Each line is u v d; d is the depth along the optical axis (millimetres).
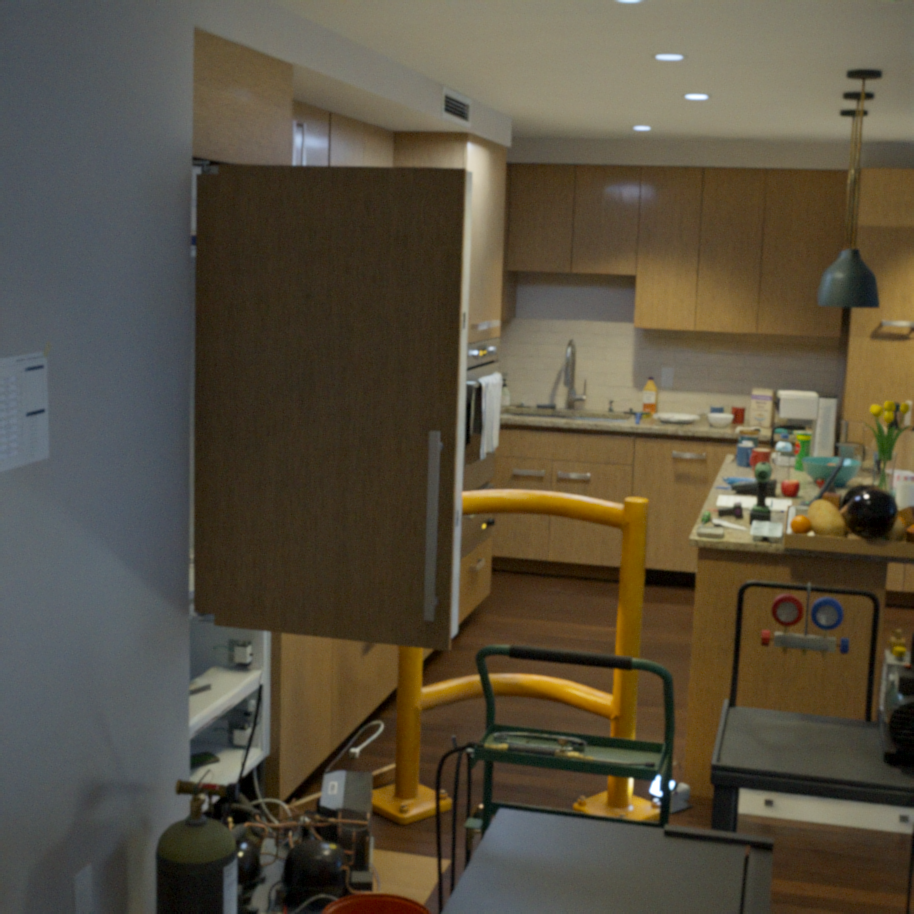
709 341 8084
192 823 3195
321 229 3284
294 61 3919
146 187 3087
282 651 4212
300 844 3786
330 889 3732
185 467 3388
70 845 2950
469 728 5334
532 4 3650
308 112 5037
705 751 4698
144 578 3213
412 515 3324
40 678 2788
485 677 2888
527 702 5669
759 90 5287
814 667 4566
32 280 2659
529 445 7786
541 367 8357
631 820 2944
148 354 3155
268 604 3451
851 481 5896
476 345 6392
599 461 7698
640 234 7808
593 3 3603
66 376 2809
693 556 7637
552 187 7897
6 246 2563
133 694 3196
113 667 3092
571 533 7794
